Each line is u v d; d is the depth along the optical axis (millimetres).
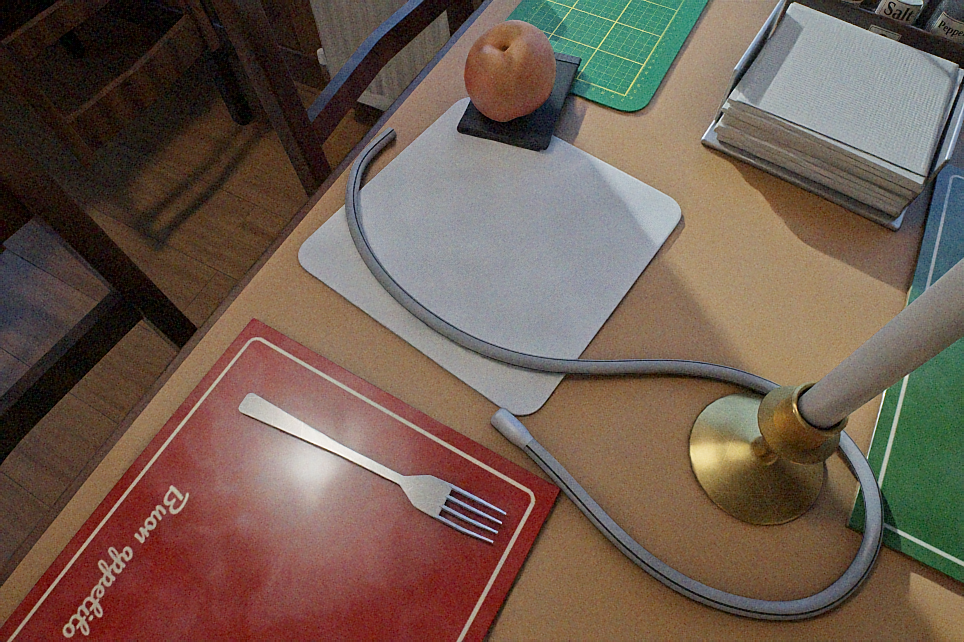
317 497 394
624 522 389
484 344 436
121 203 1475
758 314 460
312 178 709
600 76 586
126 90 1078
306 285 478
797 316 459
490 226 499
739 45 611
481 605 362
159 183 1504
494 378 435
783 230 498
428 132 552
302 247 492
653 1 643
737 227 500
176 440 414
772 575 371
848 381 281
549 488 395
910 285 467
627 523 388
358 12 1208
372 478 400
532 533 382
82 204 1476
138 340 1291
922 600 361
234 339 456
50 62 1745
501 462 404
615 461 408
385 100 1391
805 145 494
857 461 391
